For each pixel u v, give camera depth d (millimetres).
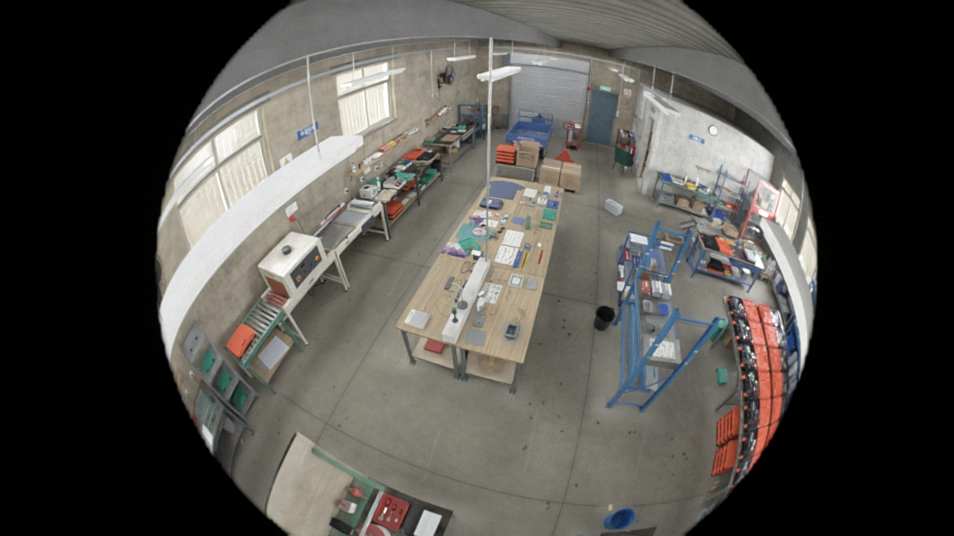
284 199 788
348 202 5336
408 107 6369
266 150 3194
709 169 6246
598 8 1110
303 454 1204
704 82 1243
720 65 911
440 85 7364
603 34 2761
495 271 3946
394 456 2867
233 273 3019
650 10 738
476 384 3631
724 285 4925
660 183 7101
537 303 3560
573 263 5316
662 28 1043
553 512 2391
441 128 8364
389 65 5227
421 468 2790
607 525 2062
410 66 5814
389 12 918
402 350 3959
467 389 3576
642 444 2907
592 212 6608
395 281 4914
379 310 4454
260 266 3339
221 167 2487
